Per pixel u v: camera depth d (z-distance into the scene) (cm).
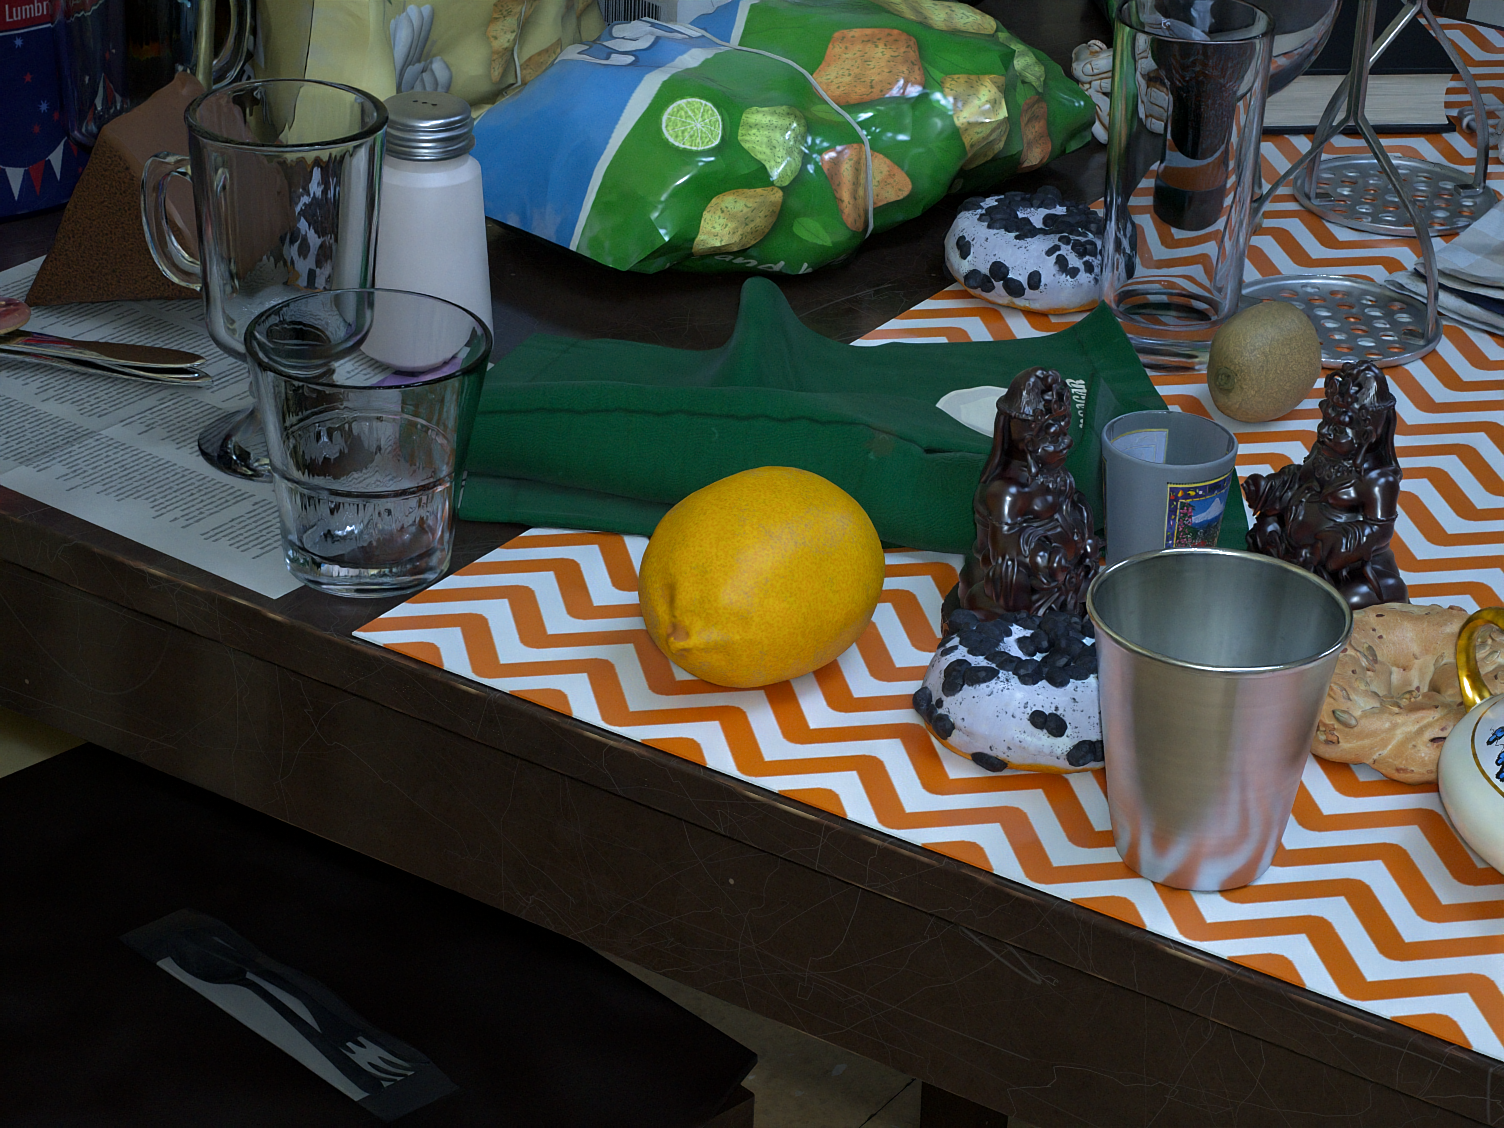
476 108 174.6
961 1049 124.3
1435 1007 112.5
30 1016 162.3
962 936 122.5
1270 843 117.6
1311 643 118.2
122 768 182.2
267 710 137.6
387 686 130.6
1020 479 129.9
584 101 159.9
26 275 159.2
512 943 170.1
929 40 164.6
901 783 123.3
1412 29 185.3
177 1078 158.7
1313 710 115.1
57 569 138.3
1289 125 180.7
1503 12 272.2
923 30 165.1
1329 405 131.3
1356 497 131.6
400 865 136.5
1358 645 127.6
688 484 138.7
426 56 171.1
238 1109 156.9
